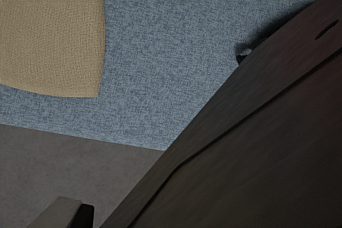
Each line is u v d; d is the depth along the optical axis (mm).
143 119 346
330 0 156
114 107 337
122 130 344
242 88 141
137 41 328
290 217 50
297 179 57
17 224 1334
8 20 299
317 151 59
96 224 1405
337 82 79
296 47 131
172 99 348
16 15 300
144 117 346
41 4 302
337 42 100
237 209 63
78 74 322
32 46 308
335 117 67
